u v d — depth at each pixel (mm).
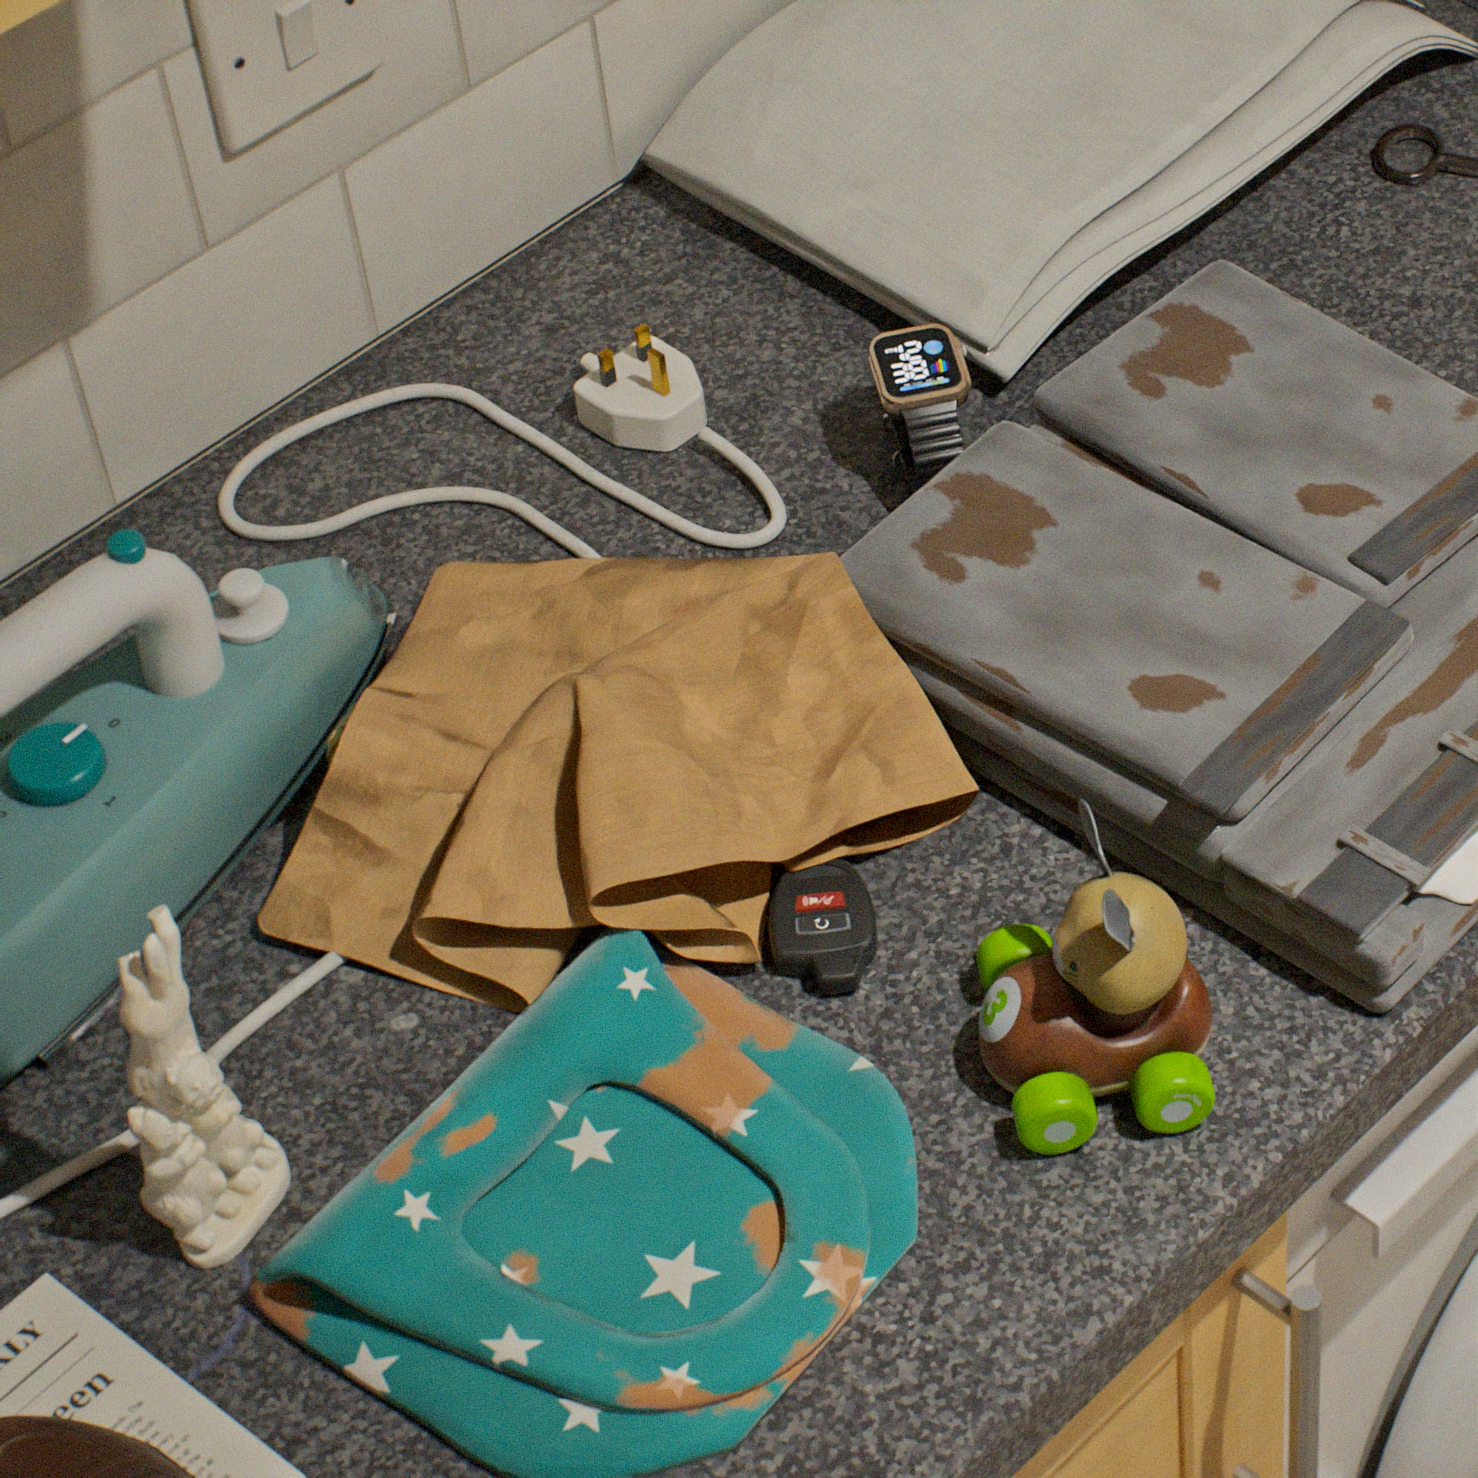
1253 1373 1495
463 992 1428
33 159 1504
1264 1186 1363
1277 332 1606
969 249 1684
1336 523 1518
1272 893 1409
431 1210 1334
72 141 1515
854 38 1756
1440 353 1687
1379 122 1813
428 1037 1415
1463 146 1797
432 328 1719
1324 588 1491
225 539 1619
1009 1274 1329
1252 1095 1385
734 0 1792
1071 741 1456
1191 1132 1373
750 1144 1359
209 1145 1338
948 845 1479
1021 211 1691
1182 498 1544
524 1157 1359
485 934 1428
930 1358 1305
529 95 1712
